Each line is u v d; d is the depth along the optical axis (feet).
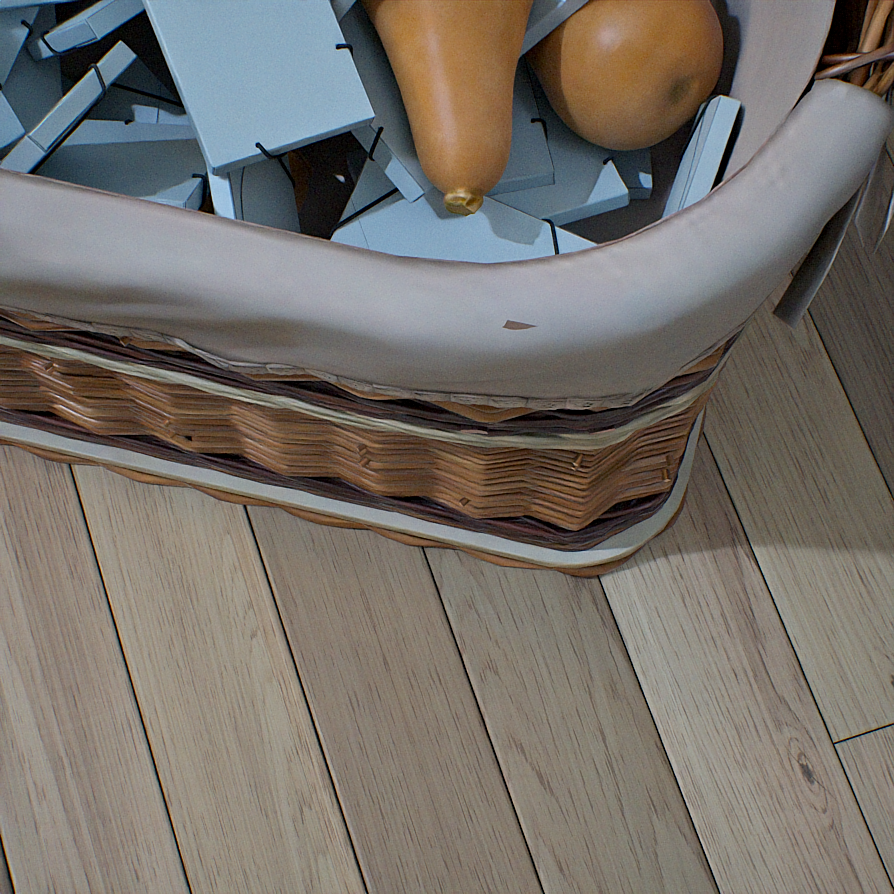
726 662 2.282
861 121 1.707
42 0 2.278
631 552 2.291
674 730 2.250
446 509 2.232
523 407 1.871
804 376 2.422
